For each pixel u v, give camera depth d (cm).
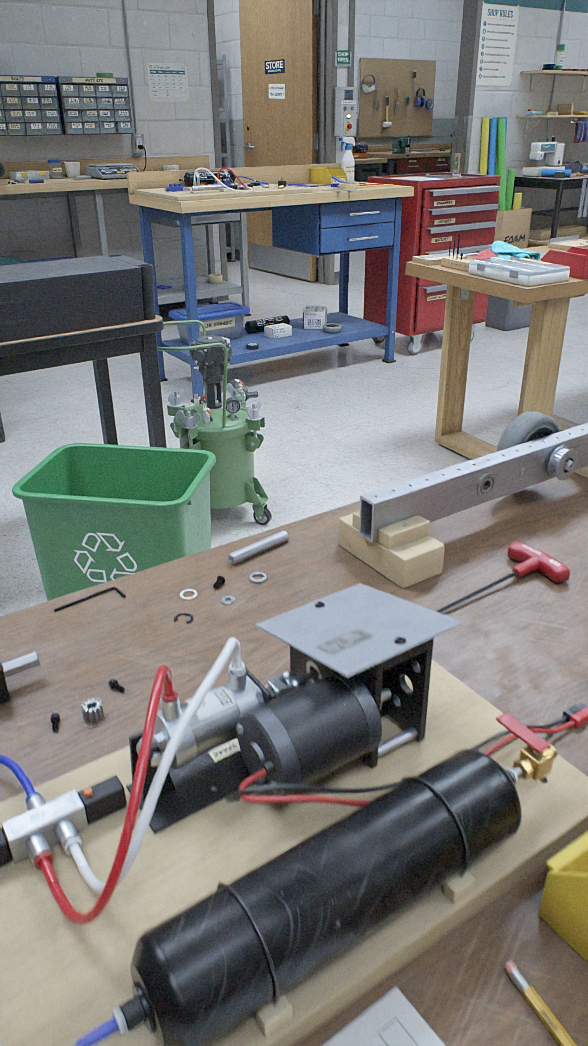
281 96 591.3
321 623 59.7
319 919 41.5
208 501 181.4
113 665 72.4
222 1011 38.3
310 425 335.9
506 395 370.1
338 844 44.5
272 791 52.2
